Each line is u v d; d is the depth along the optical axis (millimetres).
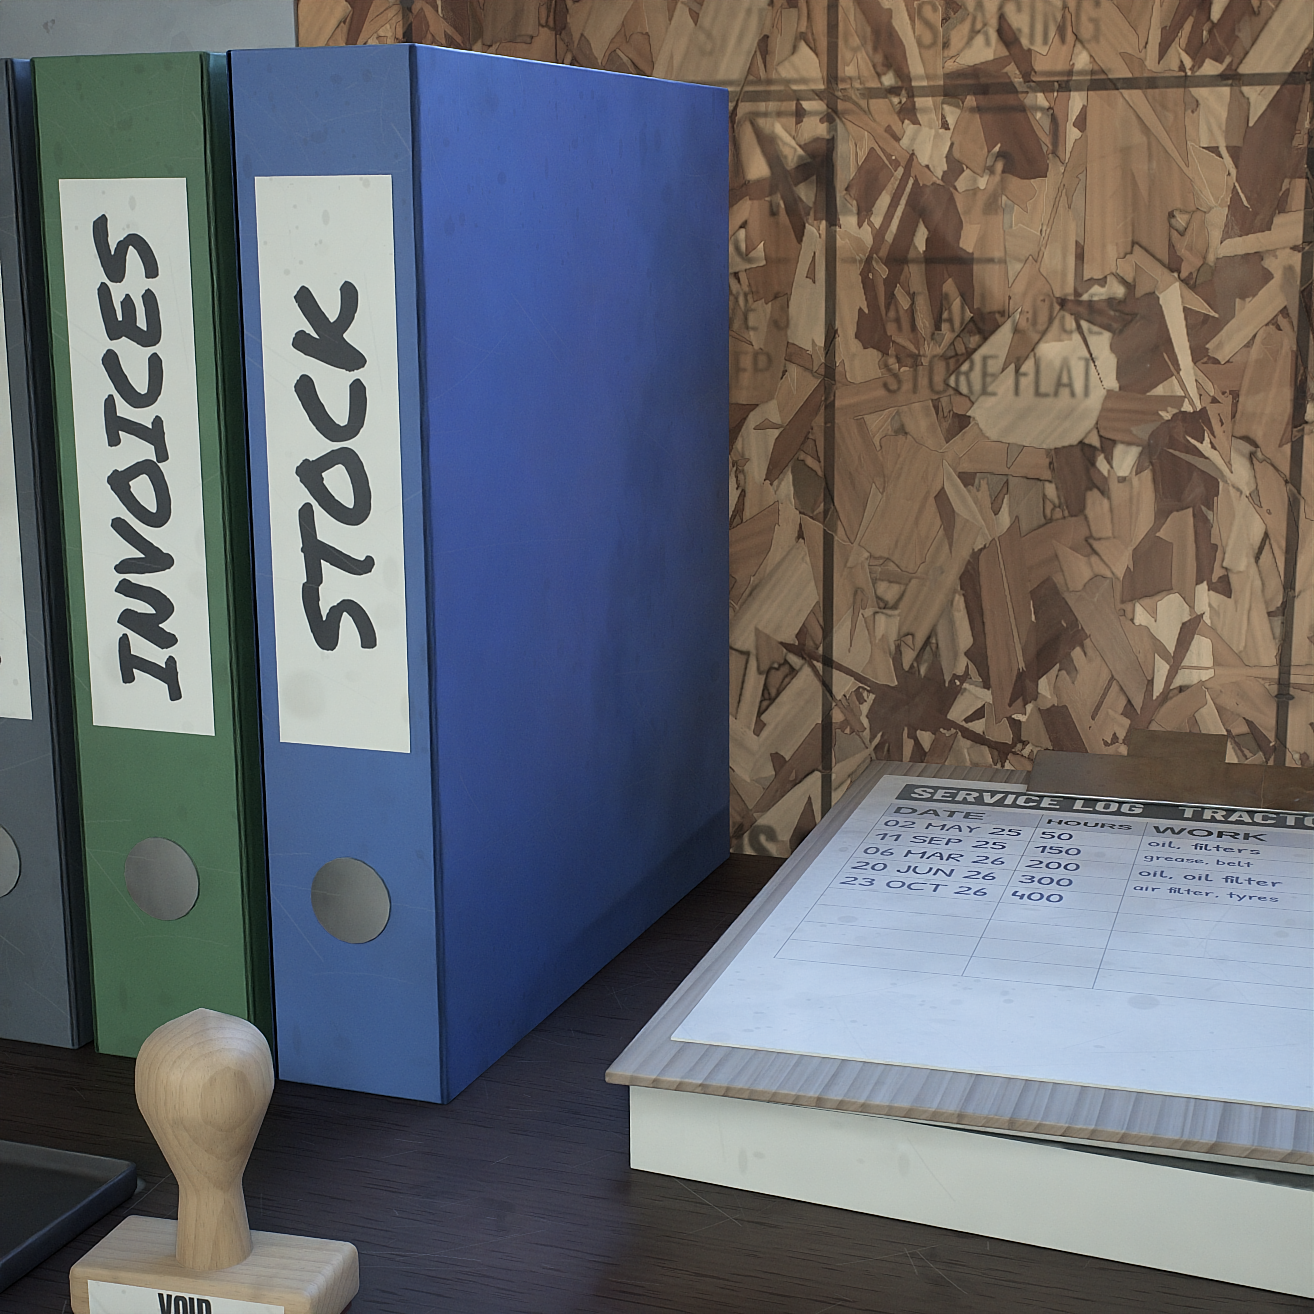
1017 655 960
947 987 589
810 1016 569
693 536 805
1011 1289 524
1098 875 686
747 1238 551
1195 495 919
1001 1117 508
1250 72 878
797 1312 514
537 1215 564
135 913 659
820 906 658
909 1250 544
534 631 671
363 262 589
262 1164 596
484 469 629
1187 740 796
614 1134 613
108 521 634
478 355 620
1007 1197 546
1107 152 904
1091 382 925
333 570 611
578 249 684
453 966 631
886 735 988
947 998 581
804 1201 571
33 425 637
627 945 767
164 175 606
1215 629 927
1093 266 915
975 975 598
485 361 625
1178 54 887
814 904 660
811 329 963
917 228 938
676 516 786
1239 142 885
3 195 625
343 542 608
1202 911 651
